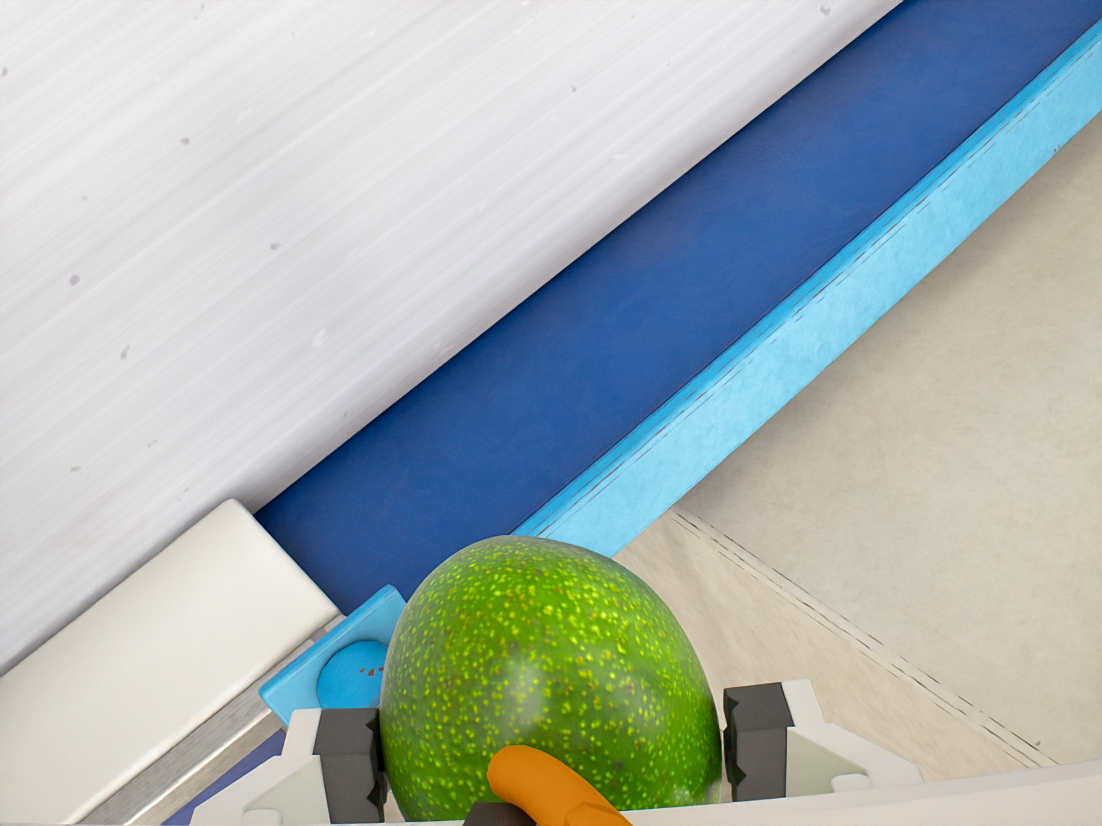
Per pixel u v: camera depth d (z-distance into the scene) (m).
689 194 0.663
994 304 0.682
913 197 0.605
